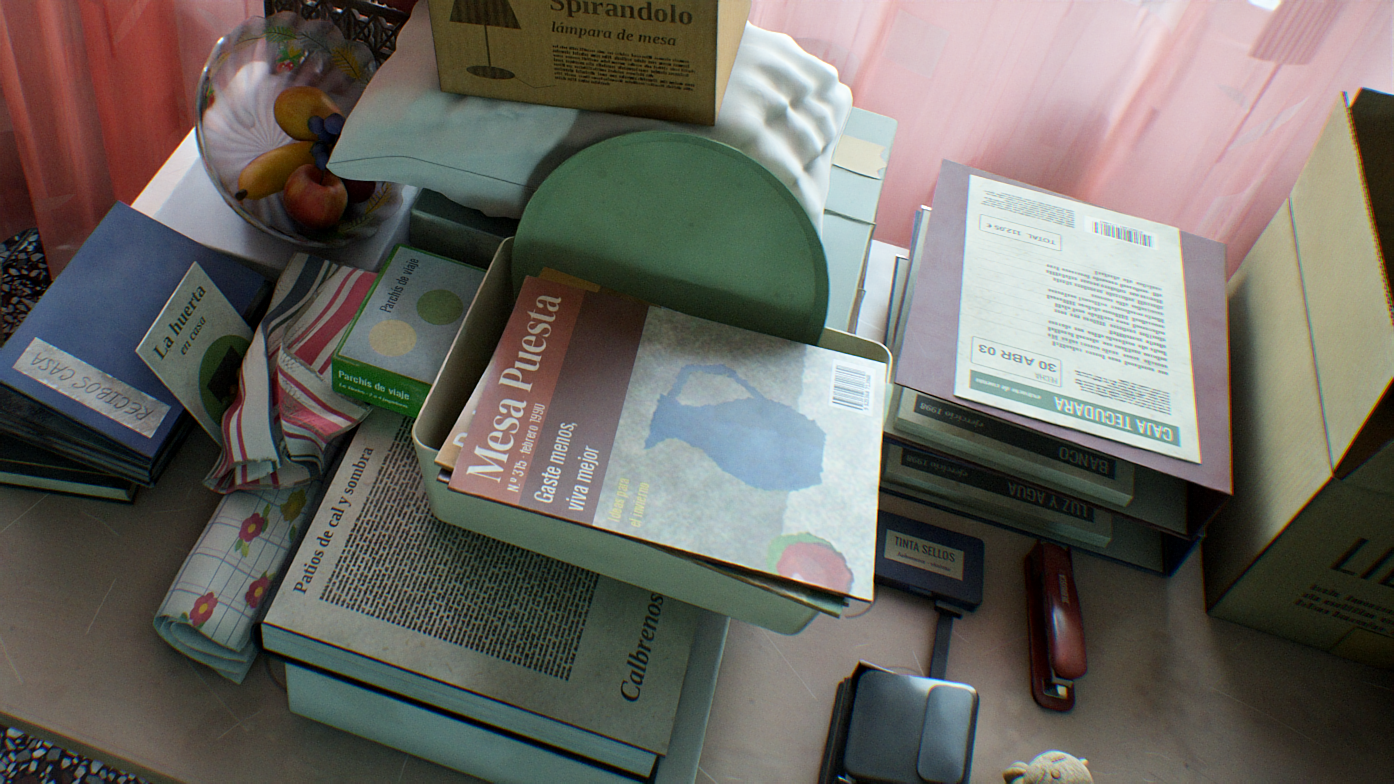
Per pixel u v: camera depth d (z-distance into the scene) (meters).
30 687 1.041
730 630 1.135
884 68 1.411
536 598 0.982
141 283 1.170
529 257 1.087
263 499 1.095
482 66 1.062
